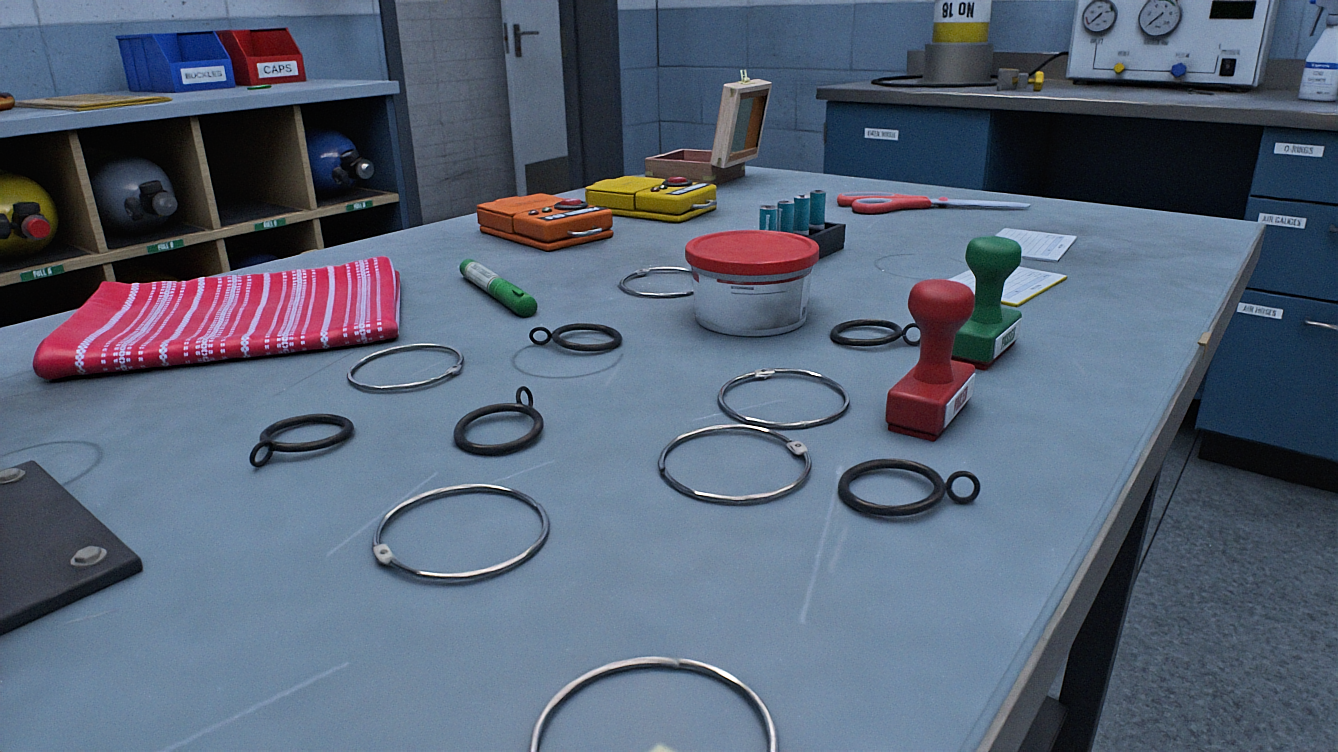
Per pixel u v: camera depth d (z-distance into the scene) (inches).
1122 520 15.49
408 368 21.46
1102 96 79.75
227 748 10.13
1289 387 74.93
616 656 11.56
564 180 214.89
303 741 10.23
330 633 12.09
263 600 12.82
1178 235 32.50
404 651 11.72
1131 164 97.37
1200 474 81.40
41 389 20.72
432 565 13.60
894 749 9.95
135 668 11.44
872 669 11.20
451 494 15.66
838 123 94.73
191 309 25.08
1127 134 96.63
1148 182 96.84
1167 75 86.99
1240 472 81.51
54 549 13.62
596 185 38.16
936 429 16.95
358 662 11.53
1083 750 43.49
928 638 11.73
